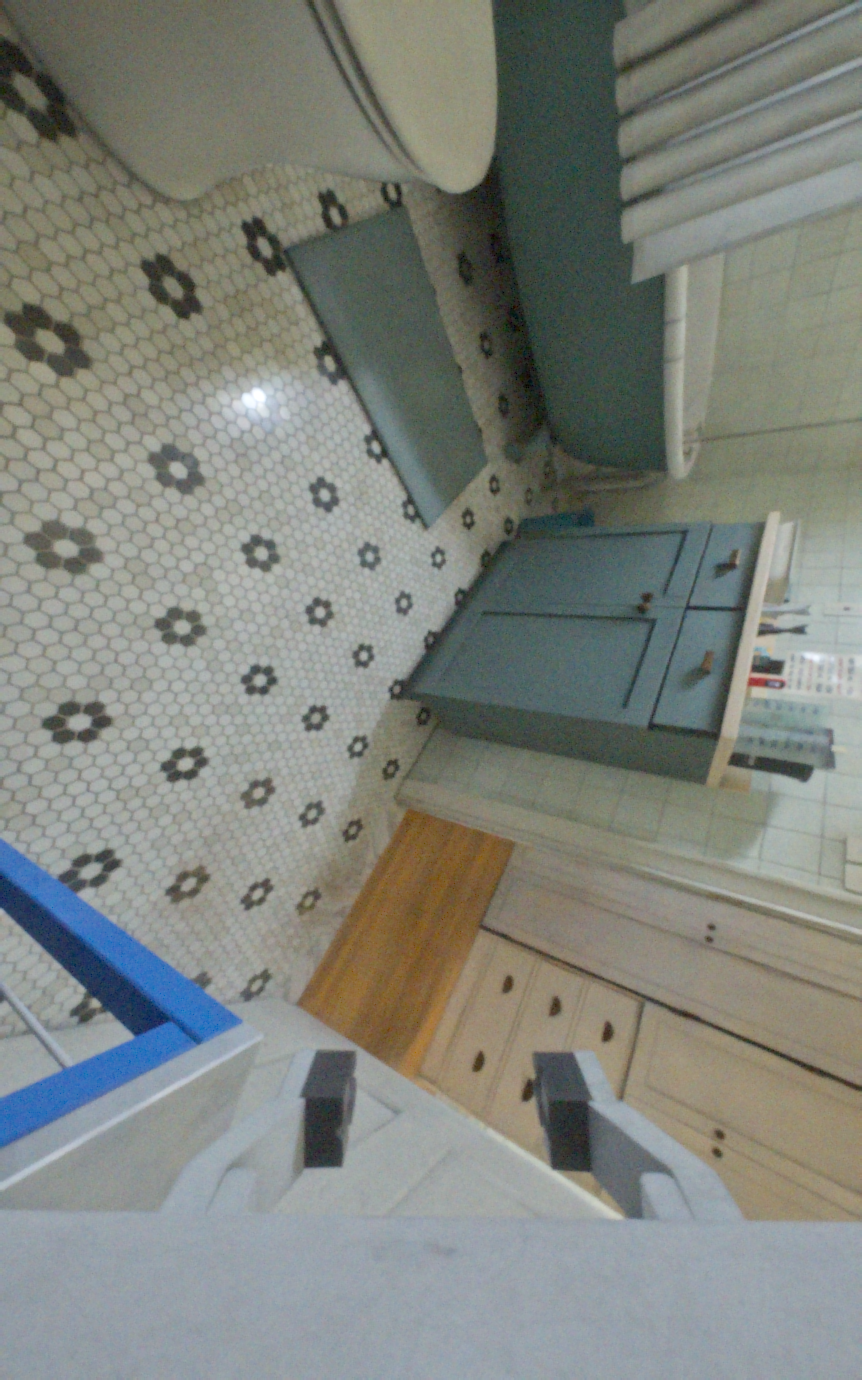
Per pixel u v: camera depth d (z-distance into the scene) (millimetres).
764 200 894
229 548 907
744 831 1171
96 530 717
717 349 1730
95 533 716
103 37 530
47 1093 188
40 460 646
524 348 1728
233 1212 77
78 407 669
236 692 982
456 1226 70
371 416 1132
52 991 793
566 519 1844
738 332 1664
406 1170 766
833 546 1691
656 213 887
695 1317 59
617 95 784
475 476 1587
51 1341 57
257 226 830
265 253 851
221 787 997
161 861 914
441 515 1488
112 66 551
